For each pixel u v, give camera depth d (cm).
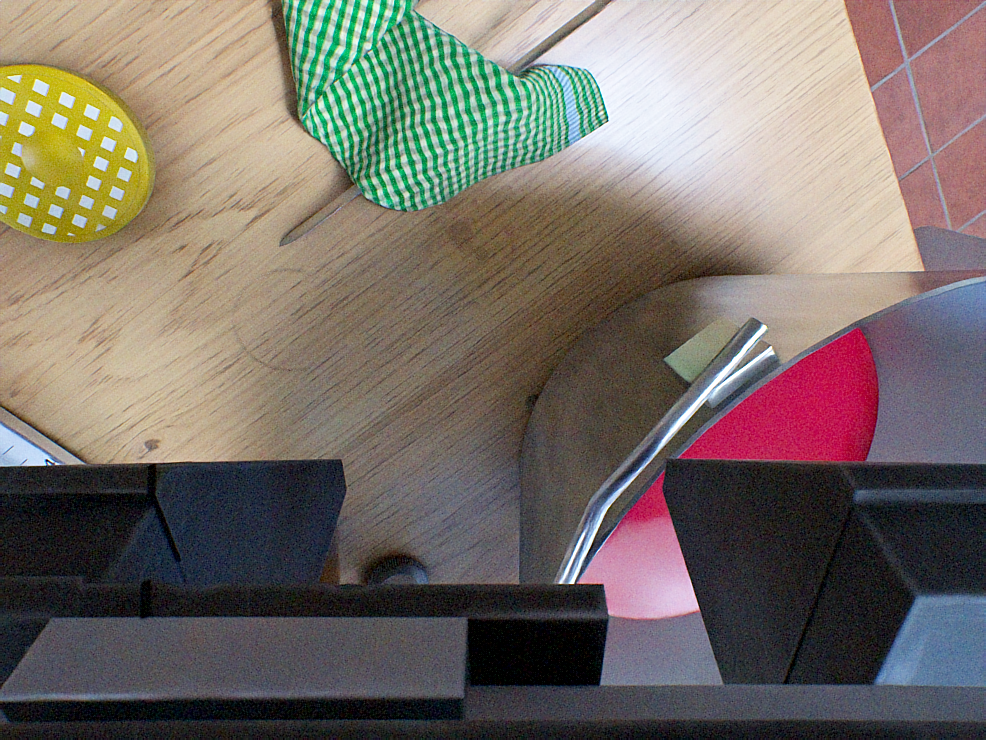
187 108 27.9
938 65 122.5
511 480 40.6
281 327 32.9
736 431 36.5
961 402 34.3
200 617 6.2
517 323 36.3
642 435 20.7
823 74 35.0
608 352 29.5
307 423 35.4
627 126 33.3
